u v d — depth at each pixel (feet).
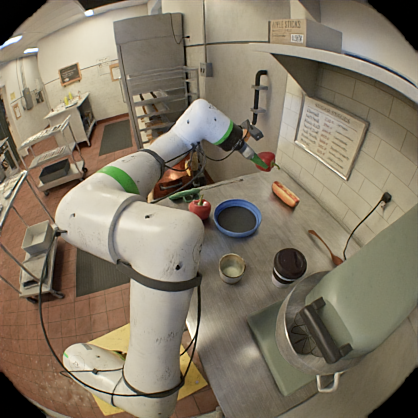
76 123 10.084
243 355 1.412
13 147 11.030
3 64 5.760
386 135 1.413
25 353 2.975
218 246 2.250
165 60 5.896
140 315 0.868
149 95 5.957
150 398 0.851
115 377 1.039
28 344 3.241
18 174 4.081
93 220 0.894
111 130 13.133
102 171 1.213
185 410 2.740
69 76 11.033
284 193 2.647
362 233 2.052
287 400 1.063
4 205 3.224
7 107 8.967
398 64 0.854
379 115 1.405
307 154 2.662
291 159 3.044
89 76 11.807
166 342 0.893
